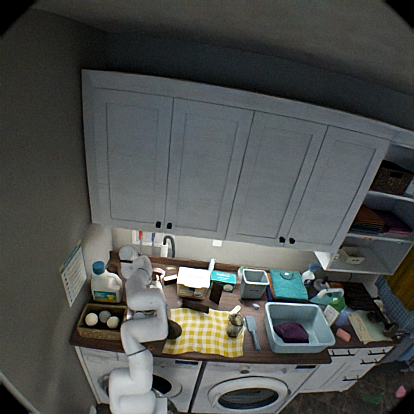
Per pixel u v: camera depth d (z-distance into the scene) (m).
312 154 1.110
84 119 1.037
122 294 1.456
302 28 0.552
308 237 1.365
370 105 1.293
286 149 1.106
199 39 1.037
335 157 1.125
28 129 0.695
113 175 1.163
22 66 0.602
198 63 1.196
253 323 1.413
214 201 1.241
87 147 1.102
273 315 1.470
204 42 1.107
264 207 1.262
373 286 2.064
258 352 1.271
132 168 1.146
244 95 0.946
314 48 0.756
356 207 1.258
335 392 1.969
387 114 1.315
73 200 1.081
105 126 1.036
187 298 1.527
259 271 1.614
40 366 0.871
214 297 1.513
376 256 1.713
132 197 1.225
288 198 1.236
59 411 1.013
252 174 1.167
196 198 1.231
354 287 1.956
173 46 1.153
